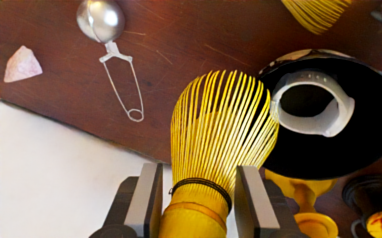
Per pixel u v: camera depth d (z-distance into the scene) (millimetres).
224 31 379
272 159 382
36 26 417
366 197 431
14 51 441
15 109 501
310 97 387
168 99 439
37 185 413
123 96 449
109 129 483
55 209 396
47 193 409
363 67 314
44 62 442
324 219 371
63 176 436
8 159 429
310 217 373
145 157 517
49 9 403
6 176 409
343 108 339
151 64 417
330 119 354
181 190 125
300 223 379
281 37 372
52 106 478
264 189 104
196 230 109
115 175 467
